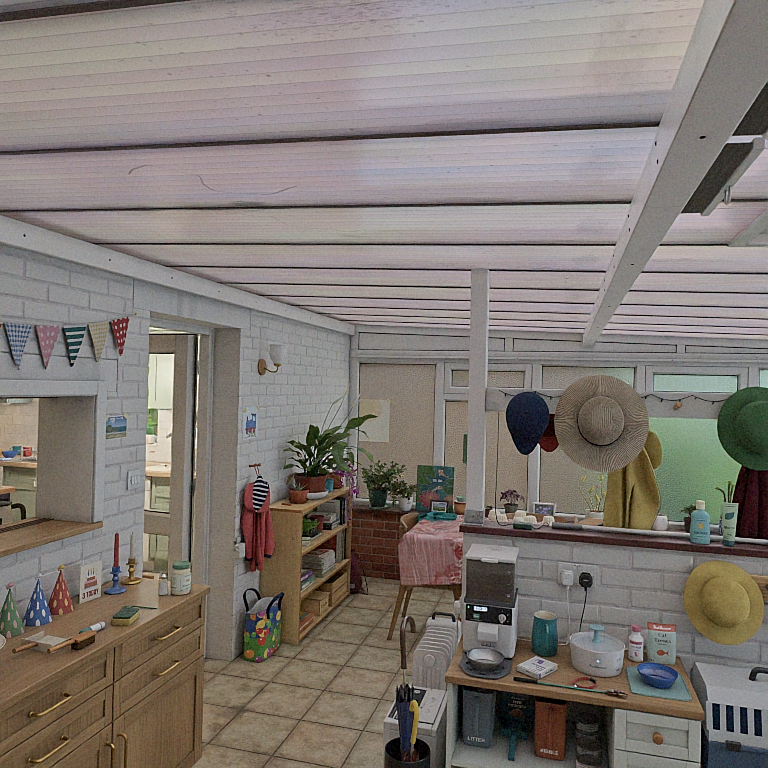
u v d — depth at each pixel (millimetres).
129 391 2951
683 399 2478
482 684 2183
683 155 1032
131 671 2332
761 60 733
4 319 2284
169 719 2574
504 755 2268
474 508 2662
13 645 2135
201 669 2783
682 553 2435
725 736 2064
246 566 4091
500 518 4428
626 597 2484
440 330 5748
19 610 2375
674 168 1093
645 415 2473
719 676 2200
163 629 2524
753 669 2178
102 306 2766
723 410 2411
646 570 2468
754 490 2491
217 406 3989
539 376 5514
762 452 2318
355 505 5888
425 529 4336
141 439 3043
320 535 4718
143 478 3064
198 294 3423
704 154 1026
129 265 2862
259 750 2990
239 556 3875
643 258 1834
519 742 2354
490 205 1739
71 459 2752
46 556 2495
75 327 2593
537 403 2521
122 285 2888
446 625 2962
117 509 2888
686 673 2280
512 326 5160
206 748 2994
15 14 915
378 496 5694
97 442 2734
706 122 905
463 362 5689
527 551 2584
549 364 5497
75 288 2615
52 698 1975
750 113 1014
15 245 2269
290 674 3778
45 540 2451
